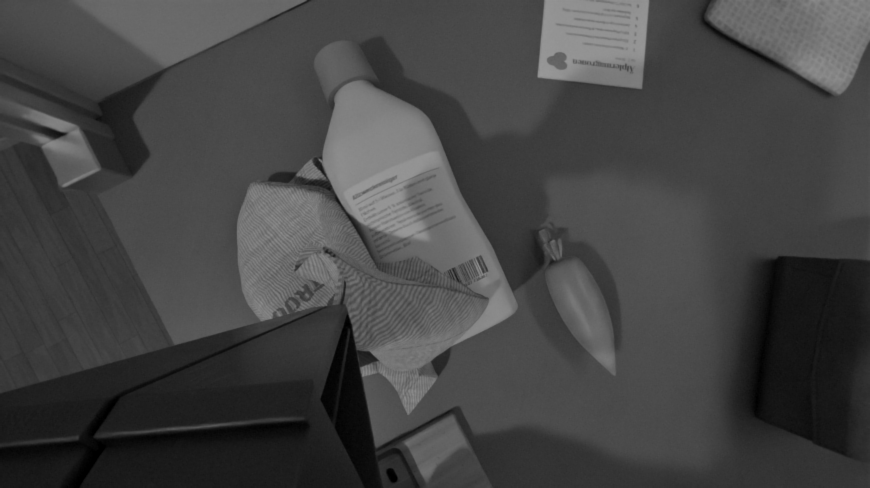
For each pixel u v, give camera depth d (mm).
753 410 357
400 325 168
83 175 307
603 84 361
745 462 356
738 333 359
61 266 1214
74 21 267
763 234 363
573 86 361
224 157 347
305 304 317
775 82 369
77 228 1220
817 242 365
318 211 304
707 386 357
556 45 360
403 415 345
